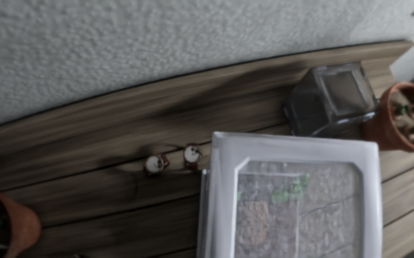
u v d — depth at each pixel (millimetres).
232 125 603
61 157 567
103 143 581
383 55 580
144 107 541
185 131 596
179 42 404
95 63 391
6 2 220
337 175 263
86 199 543
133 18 322
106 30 328
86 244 514
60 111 464
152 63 441
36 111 470
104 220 532
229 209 246
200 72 496
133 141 585
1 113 428
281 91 634
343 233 245
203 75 493
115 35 344
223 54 473
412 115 493
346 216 250
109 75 437
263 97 627
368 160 265
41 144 568
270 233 461
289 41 480
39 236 511
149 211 542
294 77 591
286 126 608
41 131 502
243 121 607
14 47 290
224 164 259
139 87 482
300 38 477
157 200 550
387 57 599
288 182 259
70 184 551
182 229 533
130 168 568
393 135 464
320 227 247
